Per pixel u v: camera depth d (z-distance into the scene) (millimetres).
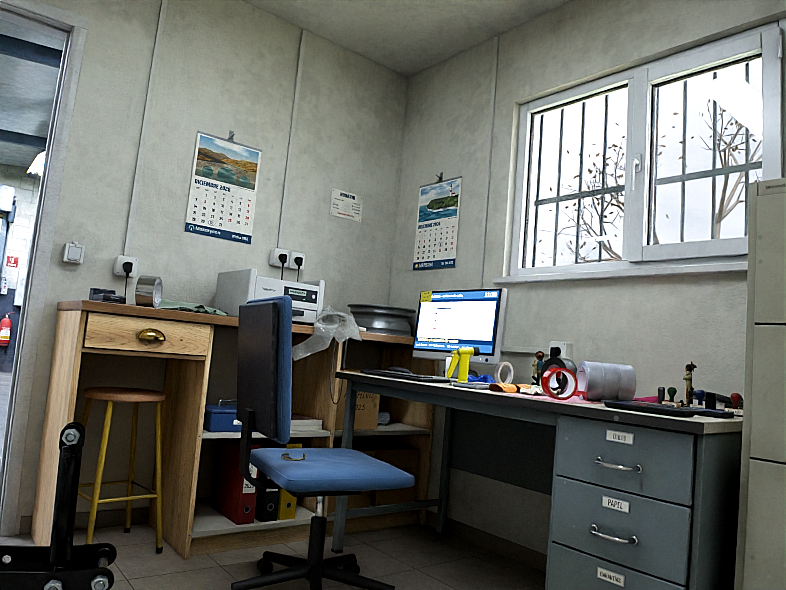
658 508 1359
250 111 2857
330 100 3156
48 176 2290
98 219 2408
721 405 1906
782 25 1937
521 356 2582
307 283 2650
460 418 2756
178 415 2350
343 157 3202
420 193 3266
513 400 1711
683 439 1337
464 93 3100
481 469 2615
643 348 2147
